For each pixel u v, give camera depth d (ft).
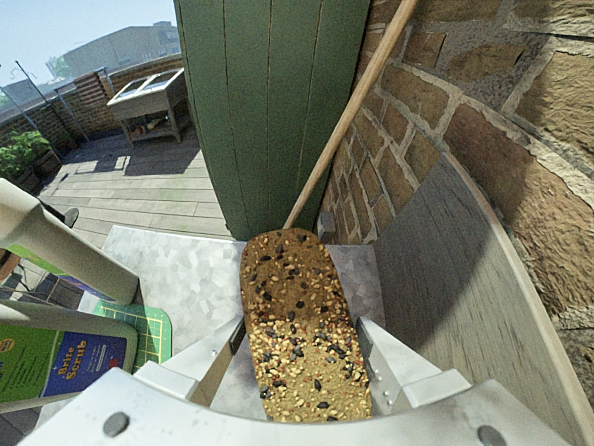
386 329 0.660
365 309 0.733
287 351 0.283
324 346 0.300
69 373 0.172
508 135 0.255
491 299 0.230
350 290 0.793
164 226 3.901
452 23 0.315
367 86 0.781
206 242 0.880
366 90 0.802
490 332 0.206
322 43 1.070
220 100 1.484
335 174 2.243
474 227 0.321
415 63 0.595
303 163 2.196
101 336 0.316
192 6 0.708
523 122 0.208
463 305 0.308
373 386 0.489
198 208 4.356
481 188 0.371
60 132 5.139
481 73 0.290
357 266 0.873
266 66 1.248
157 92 4.216
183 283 0.726
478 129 0.353
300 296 0.372
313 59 1.220
